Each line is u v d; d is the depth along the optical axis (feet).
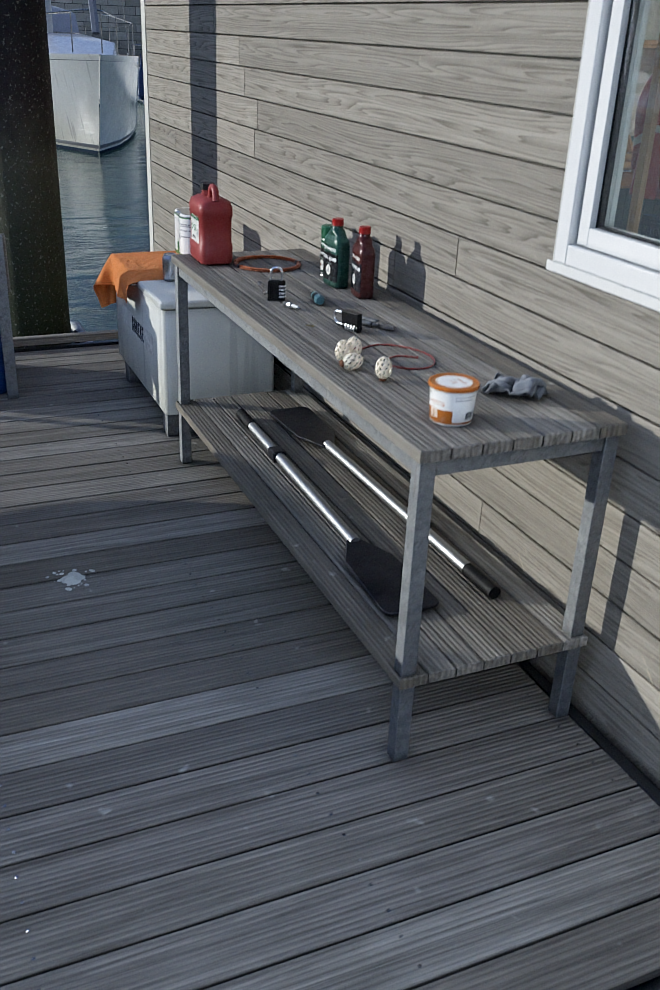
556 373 8.390
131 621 9.651
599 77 7.469
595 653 8.428
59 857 6.901
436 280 10.042
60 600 9.945
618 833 7.334
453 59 9.175
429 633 8.141
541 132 8.105
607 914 6.667
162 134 18.989
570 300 8.066
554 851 7.145
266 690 8.735
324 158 12.175
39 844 7.002
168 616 9.760
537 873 6.964
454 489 10.311
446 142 9.609
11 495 12.071
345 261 10.680
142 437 13.932
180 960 6.184
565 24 7.642
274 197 13.936
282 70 13.017
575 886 6.856
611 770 7.965
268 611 9.919
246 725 8.284
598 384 7.885
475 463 6.989
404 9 9.873
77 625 9.563
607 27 7.320
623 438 7.692
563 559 8.675
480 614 8.441
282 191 13.620
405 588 7.275
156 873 6.808
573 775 7.891
